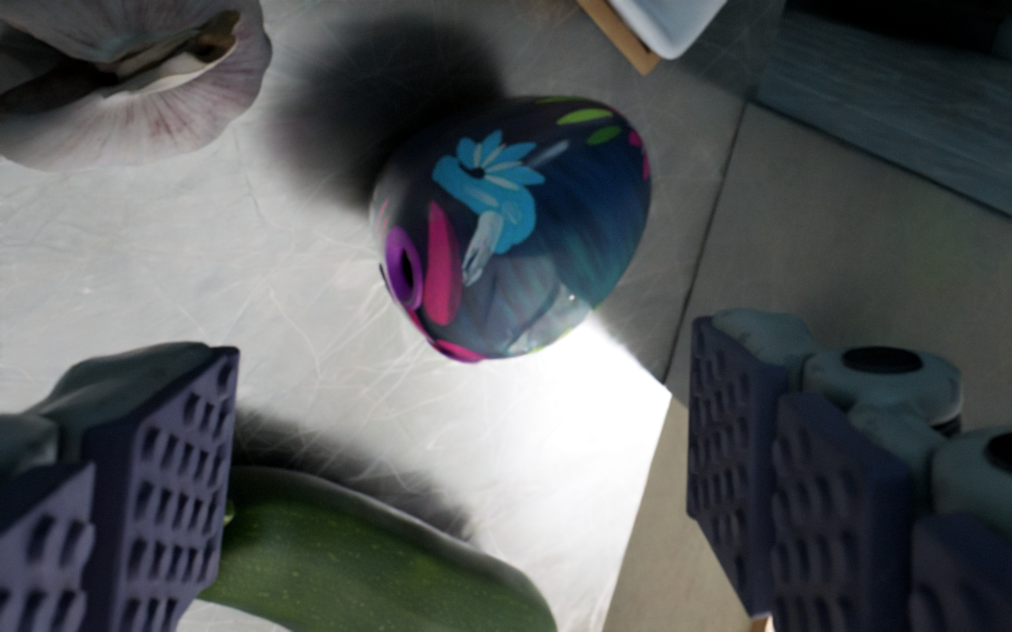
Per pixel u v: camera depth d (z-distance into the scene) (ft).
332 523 0.850
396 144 0.899
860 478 0.186
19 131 0.568
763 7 1.306
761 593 0.248
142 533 0.213
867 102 1.719
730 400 0.272
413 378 0.995
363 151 0.873
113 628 0.200
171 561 0.231
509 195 0.744
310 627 0.841
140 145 0.611
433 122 0.881
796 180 1.254
